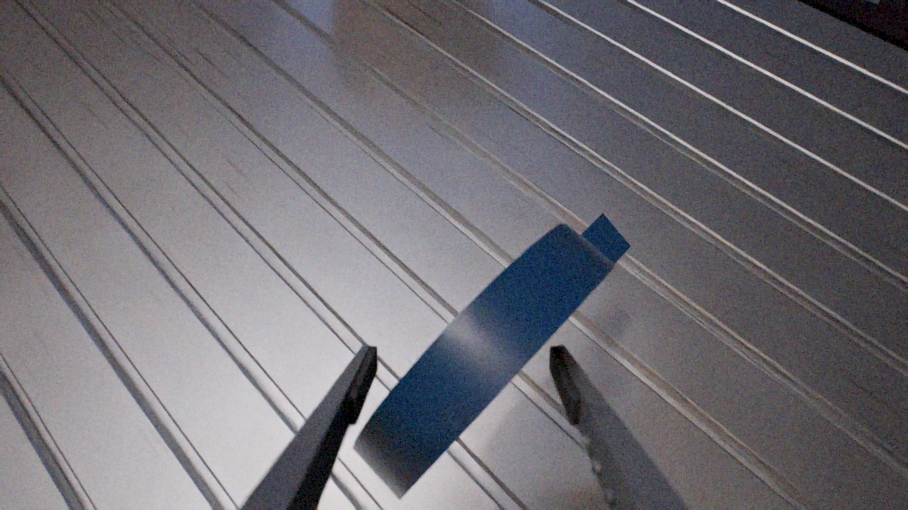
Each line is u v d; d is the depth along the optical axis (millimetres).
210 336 365
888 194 409
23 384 352
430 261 390
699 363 349
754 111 453
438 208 427
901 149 435
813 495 310
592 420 112
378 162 437
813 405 346
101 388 350
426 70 485
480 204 413
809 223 401
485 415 336
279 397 356
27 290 386
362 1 542
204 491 320
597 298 373
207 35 515
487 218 407
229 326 369
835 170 423
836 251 386
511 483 316
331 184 426
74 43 513
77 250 401
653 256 388
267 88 479
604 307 369
